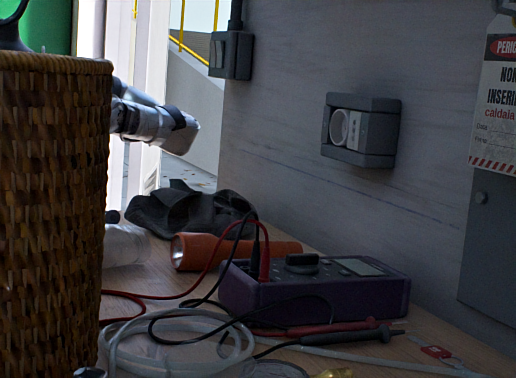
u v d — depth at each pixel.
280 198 1.123
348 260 0.790
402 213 0.829
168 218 0.991
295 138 1.078
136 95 1.261
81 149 0.468
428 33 0.789
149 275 0.820
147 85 2.930
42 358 0.466
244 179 1.255
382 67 0.869
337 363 0.617
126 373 0.561
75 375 0.462
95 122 0.483
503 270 0.664
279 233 1.090
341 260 0.787
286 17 1.111
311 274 0.727
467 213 0.727
